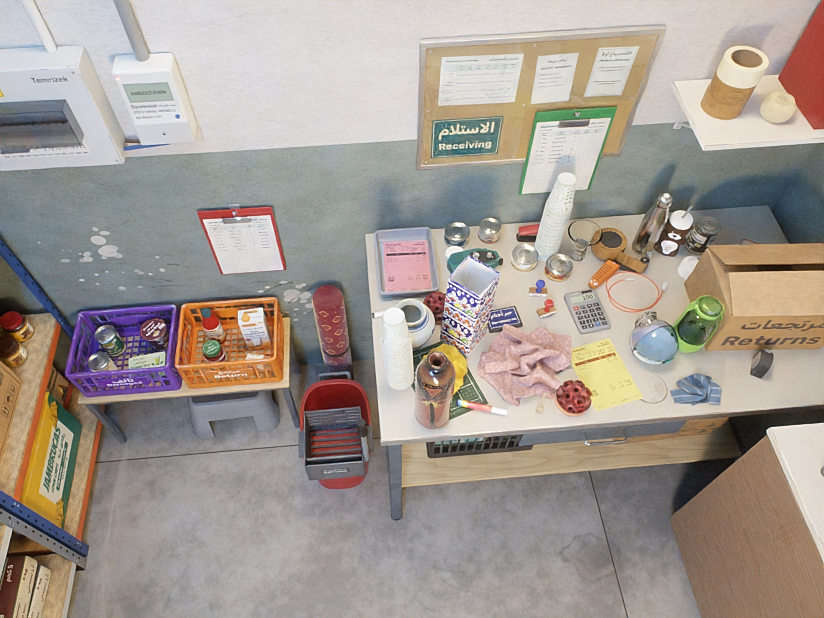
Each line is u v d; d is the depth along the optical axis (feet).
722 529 6.710
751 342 6.215
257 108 5.703
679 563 7.948
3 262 7.076
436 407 5.498
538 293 6.662
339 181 6.513
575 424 5.921
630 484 8.492
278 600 7.726
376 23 5.138
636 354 6.147
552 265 6.779
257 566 7.940
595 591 7.773
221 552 8.033
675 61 5.691
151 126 5.471
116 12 4.884
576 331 6.468
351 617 7.621
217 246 7.069
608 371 6.212
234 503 8.368
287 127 5.903
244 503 8.368
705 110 5.585
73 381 7.399
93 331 8.081
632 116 6.071
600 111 5.937
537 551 8.027
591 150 6.322
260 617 7.626
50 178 6.155
